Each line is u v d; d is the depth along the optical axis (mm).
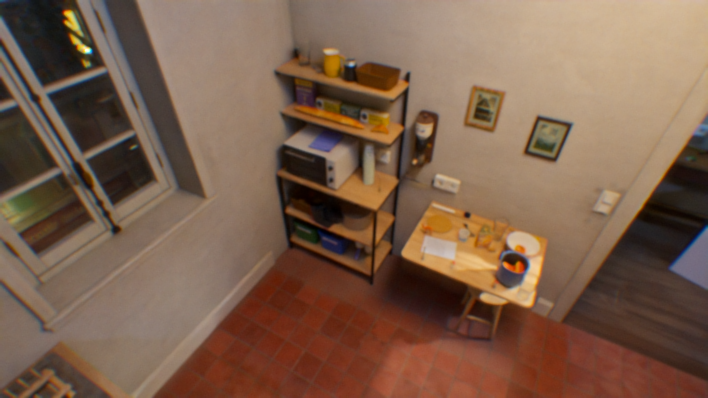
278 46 2385
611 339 2708
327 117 2469
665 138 1764
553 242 2430
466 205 2599
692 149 3155
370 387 2447
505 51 1897
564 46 1759
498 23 1838
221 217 2439
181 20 1740
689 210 3531
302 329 2757
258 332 2736
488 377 2498
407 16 2033
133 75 1846
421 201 2782
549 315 2805
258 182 2667
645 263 3244
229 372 2515
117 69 1770
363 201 2539
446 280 3098
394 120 2474
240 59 2138
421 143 2332
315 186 2659
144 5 1555
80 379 1592
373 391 2426
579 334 2737
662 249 3367
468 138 2287
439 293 3000
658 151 1811
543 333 2741
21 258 1671
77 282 1792
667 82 1650
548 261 2539
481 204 2531
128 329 2061
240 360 2579
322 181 2624
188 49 1822
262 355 2607
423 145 2340
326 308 2891
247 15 2078
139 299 2061
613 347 2662
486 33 1890
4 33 1375
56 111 1605
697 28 1501
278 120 2637
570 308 2901
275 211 2990
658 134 1784
